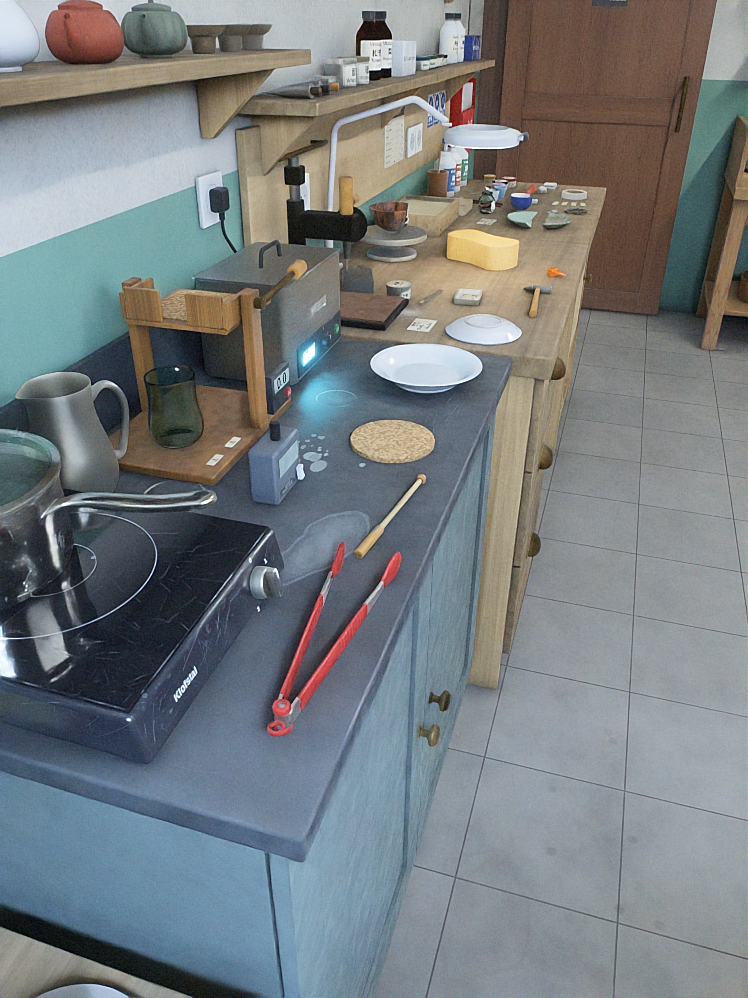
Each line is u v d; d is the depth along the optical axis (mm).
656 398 3361
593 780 1681
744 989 1315
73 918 815
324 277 1355
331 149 1782
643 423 3155
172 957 790
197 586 761
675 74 3699
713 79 3776
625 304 4293
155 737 651
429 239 2200
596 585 2258
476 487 1457
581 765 1715
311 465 1097
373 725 915
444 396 1296
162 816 640
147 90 1160
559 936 1394
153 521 857
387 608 835
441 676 1416
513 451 1572
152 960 808
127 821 681
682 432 3088
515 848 1543
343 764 683
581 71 3810
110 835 702
